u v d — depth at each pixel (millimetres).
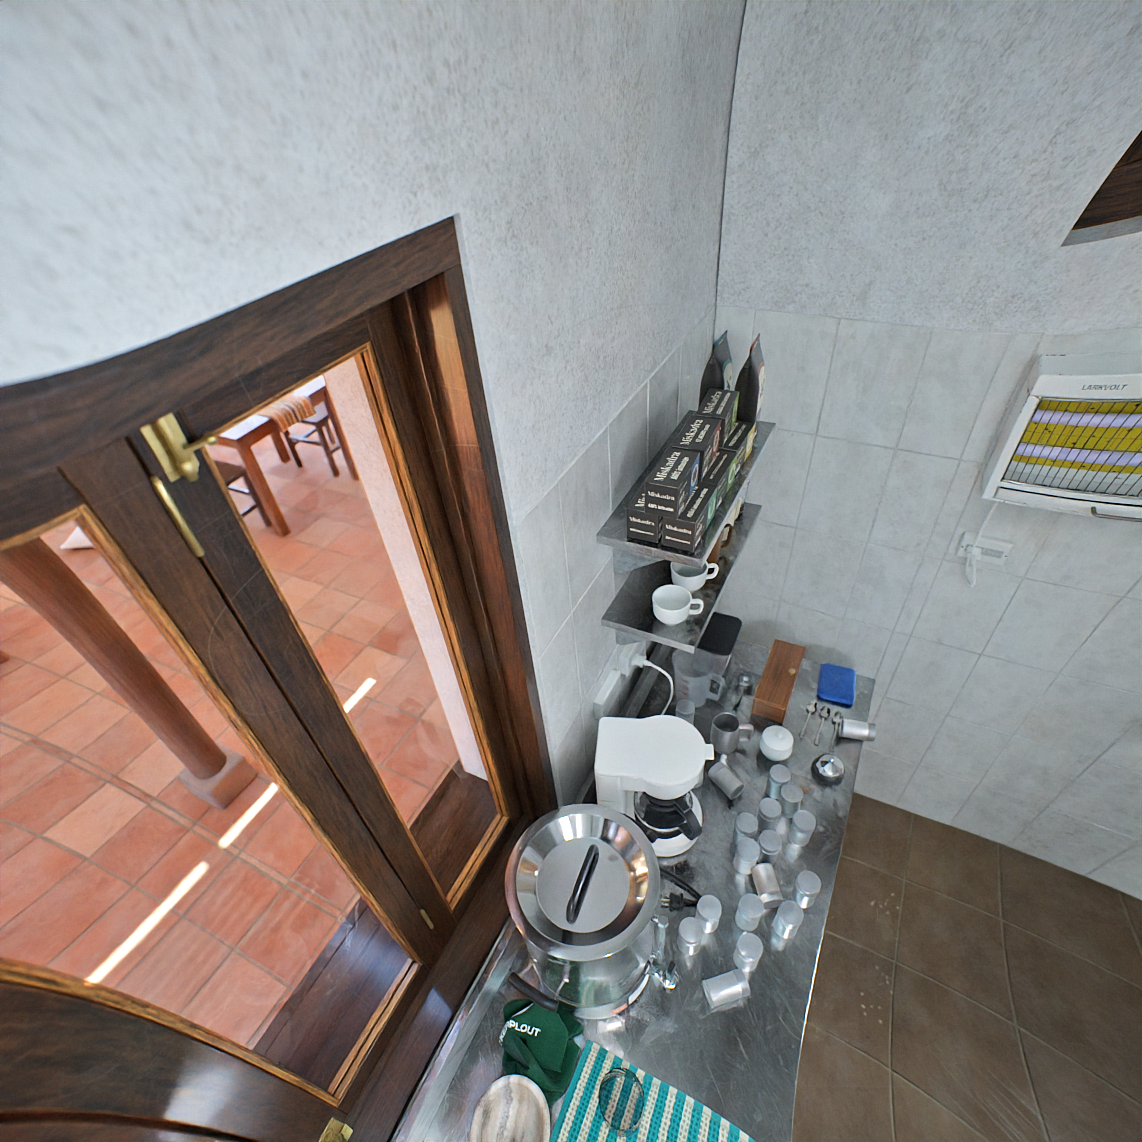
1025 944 2115
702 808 1581
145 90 399
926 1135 1821
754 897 1336
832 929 2171
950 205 1236
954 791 2276
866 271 1361
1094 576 1562
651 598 1431
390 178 557
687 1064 1197
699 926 1302
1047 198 1192
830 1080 1881
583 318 957
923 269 1313
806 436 1666
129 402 422
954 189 1222
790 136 1273
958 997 2014
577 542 1159
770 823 1488
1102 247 1207
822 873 1442
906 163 1226
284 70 461
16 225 363
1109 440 1282
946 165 1208
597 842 1146
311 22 475
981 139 1179
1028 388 1309
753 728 1645
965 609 1781
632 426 1257
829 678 1826
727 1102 1156
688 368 1488
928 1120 1837
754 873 1418
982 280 1284
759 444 1434
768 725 1747
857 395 1538
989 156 1186
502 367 796
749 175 1343
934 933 2140
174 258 418
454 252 671
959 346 1369
